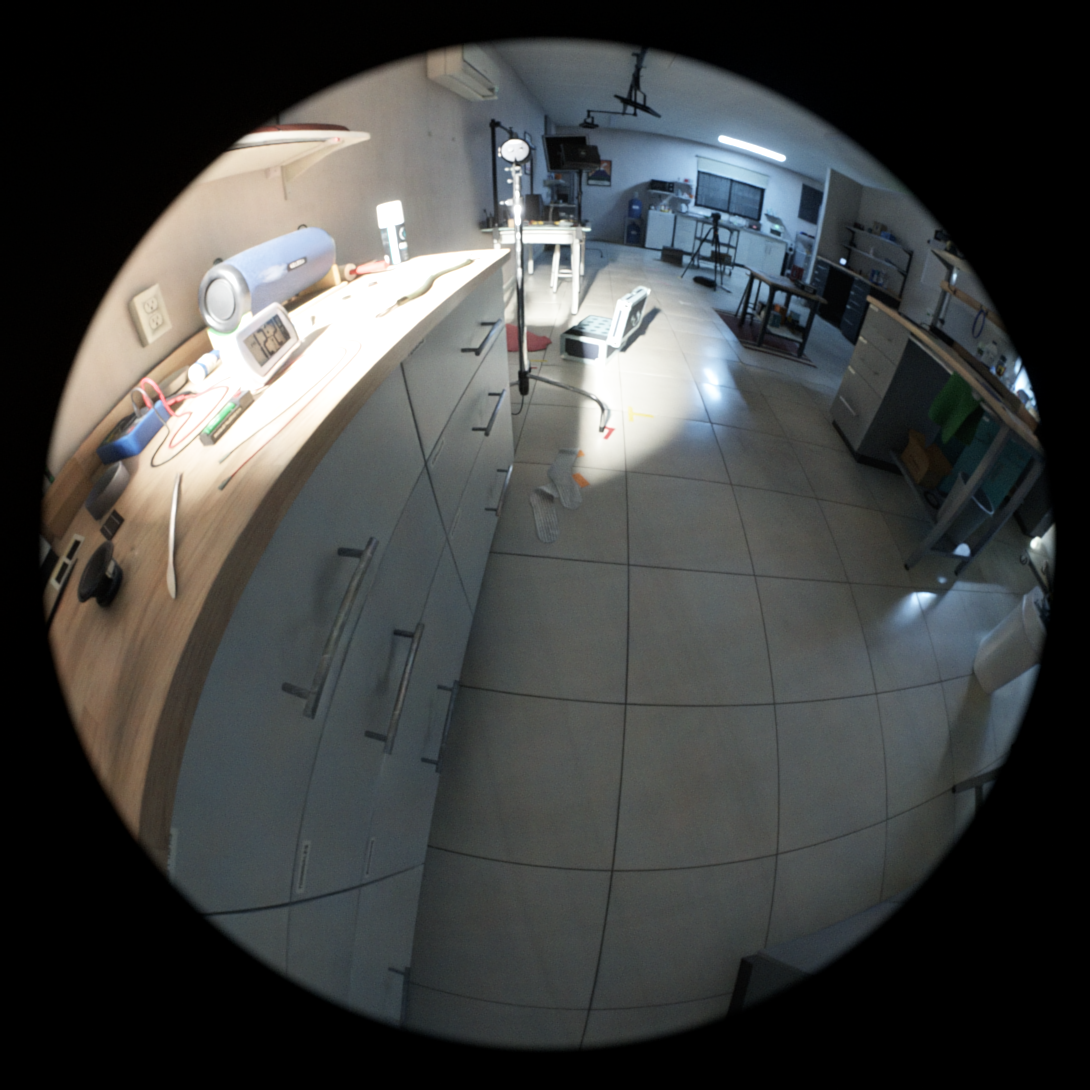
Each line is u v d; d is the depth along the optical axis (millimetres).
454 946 530
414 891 544
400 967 388
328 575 365
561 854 709
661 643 1062
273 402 324
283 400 323
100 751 92
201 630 172
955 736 703
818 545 1281
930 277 1713
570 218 2598
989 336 1278
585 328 2111
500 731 911
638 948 526
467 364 742
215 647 184
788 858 629
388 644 520
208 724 184
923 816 565
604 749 880
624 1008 394
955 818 494
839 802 699
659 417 1765
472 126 1394
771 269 5382
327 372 354
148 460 288
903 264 2165
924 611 1059
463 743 887
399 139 868
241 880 157
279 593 285
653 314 2818
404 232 732
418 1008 370
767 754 833
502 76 1380
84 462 271
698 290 3625
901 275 2286
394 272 714
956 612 1032
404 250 767
